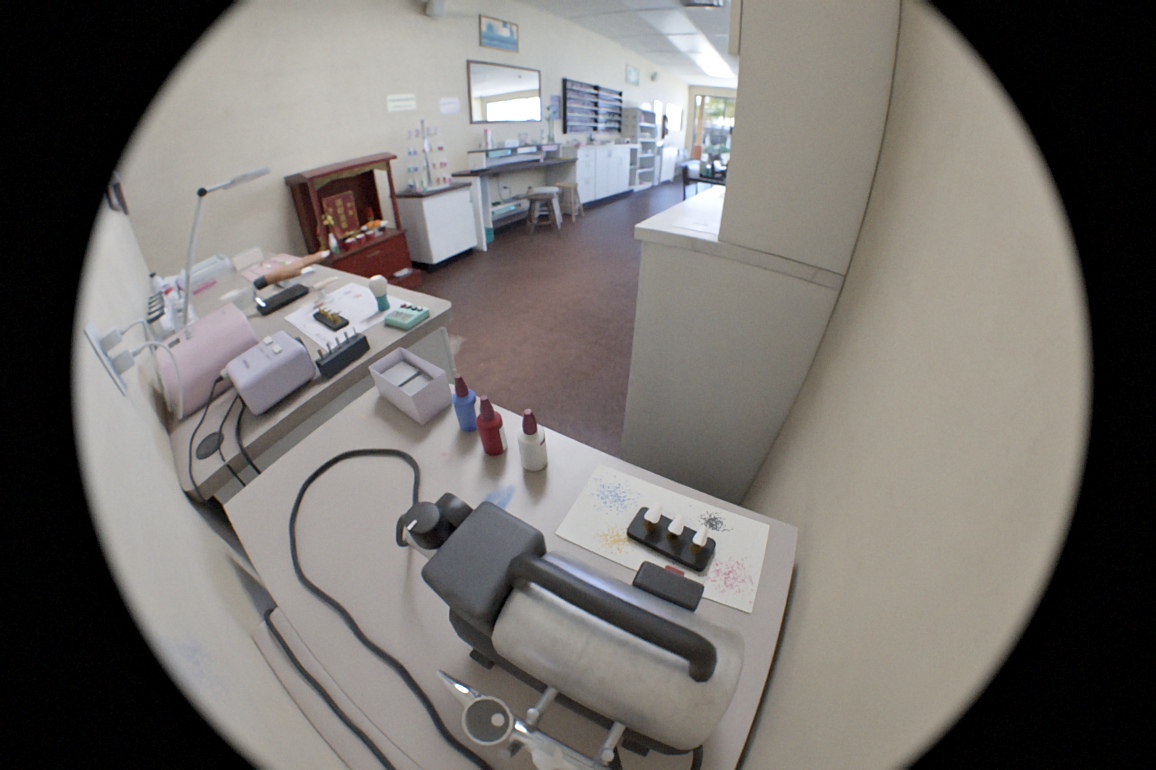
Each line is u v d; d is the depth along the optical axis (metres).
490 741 0.097
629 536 0.338
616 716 0.124
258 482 0.360
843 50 0.326
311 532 0.319
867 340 0.357
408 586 0.288
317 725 0.168
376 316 0.671
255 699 0.137
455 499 0.224
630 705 0.120
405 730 0.184
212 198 1.393
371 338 0.606
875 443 0.263
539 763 0.091
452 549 0.167
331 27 1.485
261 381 0.412
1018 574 0.067
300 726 0.153
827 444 0.402
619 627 0.114
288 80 1.463
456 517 0.215
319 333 0.624
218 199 1.431
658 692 0.119
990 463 0.109
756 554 0.316
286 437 0.460
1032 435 0.084
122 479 0.166
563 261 3.014
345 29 1.576
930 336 0.206
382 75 2.030
